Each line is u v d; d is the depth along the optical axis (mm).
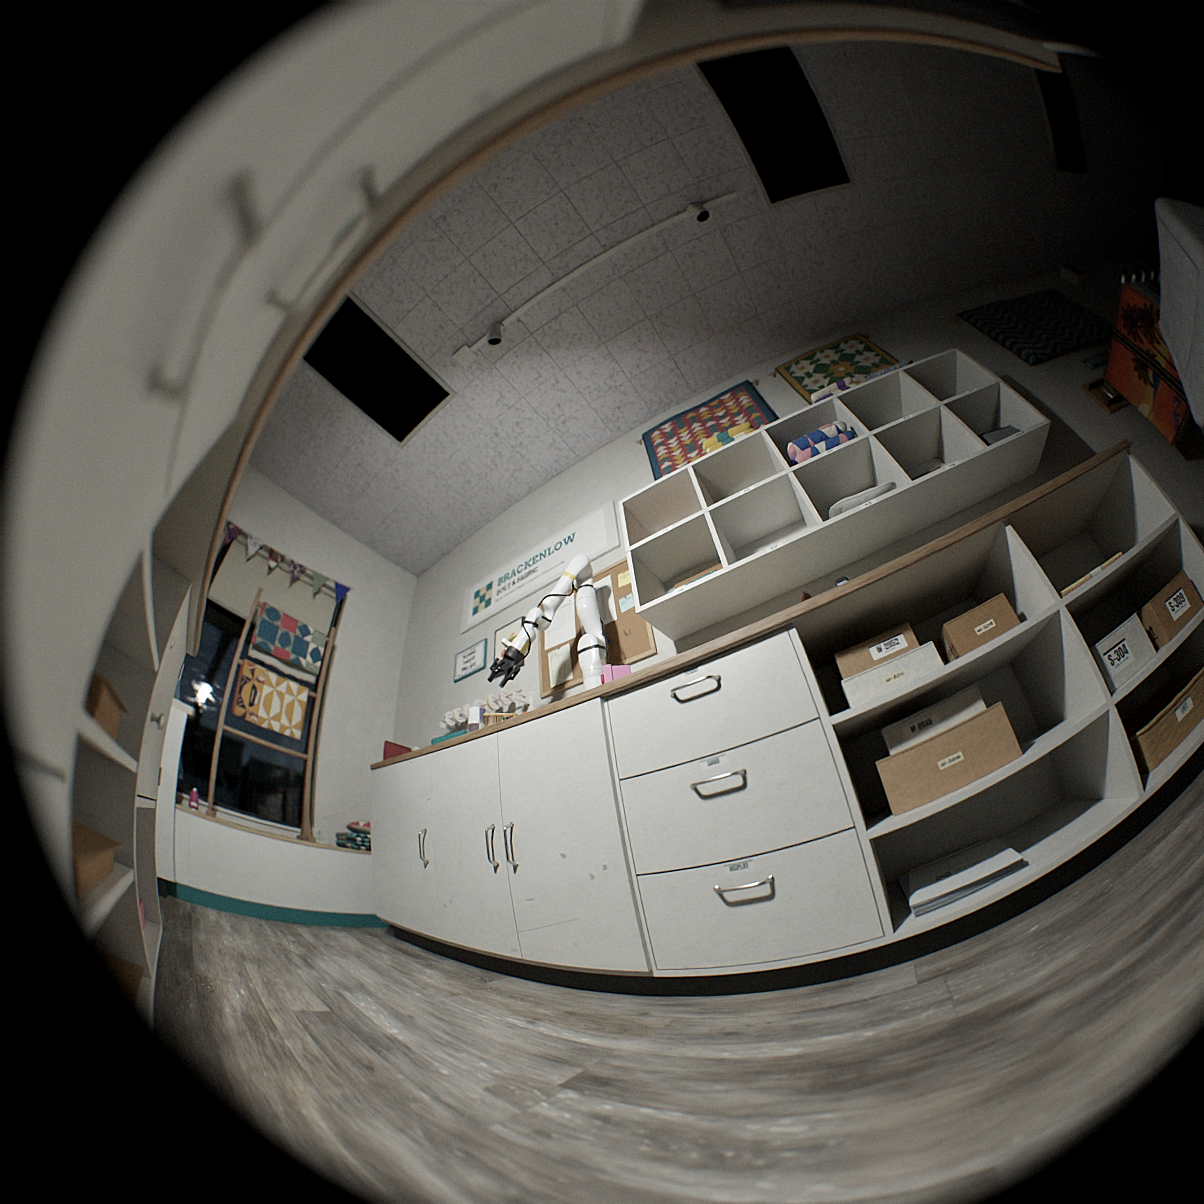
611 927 751
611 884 812
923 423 1262
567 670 1812
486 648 2187
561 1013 569
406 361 1709
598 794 950
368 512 2465
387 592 2795
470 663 2191
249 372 201
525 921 839
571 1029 486
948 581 983
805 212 1445
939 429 1294
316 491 2140
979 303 1686
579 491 2469
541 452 2516
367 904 1209
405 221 189
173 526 277
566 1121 171
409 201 172
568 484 2575
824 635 1070
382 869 1178
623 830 891
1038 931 324
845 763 774
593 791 960
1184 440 704
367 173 101
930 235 1488
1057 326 1296
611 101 827
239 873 675
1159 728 406
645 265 1649
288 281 144
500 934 842
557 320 1812
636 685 1078
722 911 696
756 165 1201
